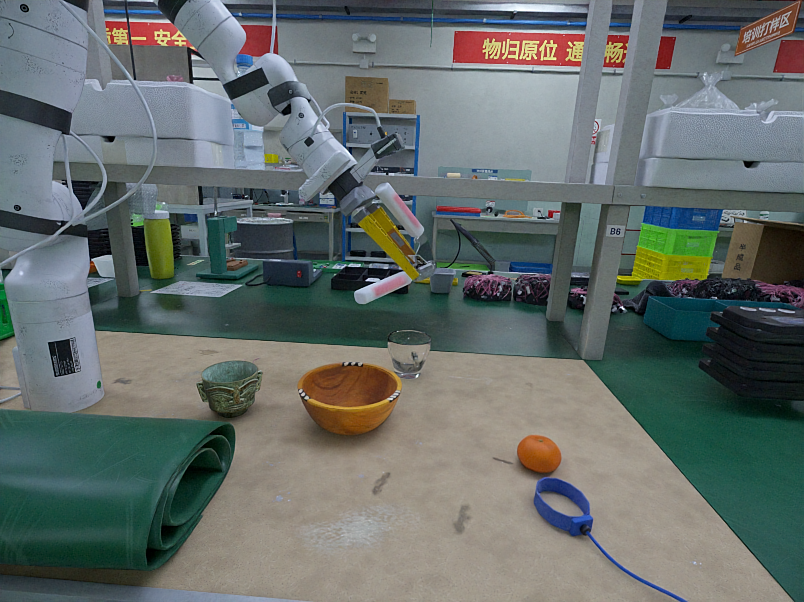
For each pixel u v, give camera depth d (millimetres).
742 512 493
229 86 614
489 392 754
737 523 476
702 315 1032
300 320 1079
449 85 4956
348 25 4850
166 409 657
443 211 4747
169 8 565
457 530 453
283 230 3378
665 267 4192
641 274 4603
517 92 4935
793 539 457
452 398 728
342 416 569
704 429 662
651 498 512
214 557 409
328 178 612
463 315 1176
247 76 612
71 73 535
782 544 450
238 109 637
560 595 386
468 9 4593
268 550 419
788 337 672
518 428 647
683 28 4617
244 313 1114
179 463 419
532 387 780
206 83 5101
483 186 820
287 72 625
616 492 520
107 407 656
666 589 396
